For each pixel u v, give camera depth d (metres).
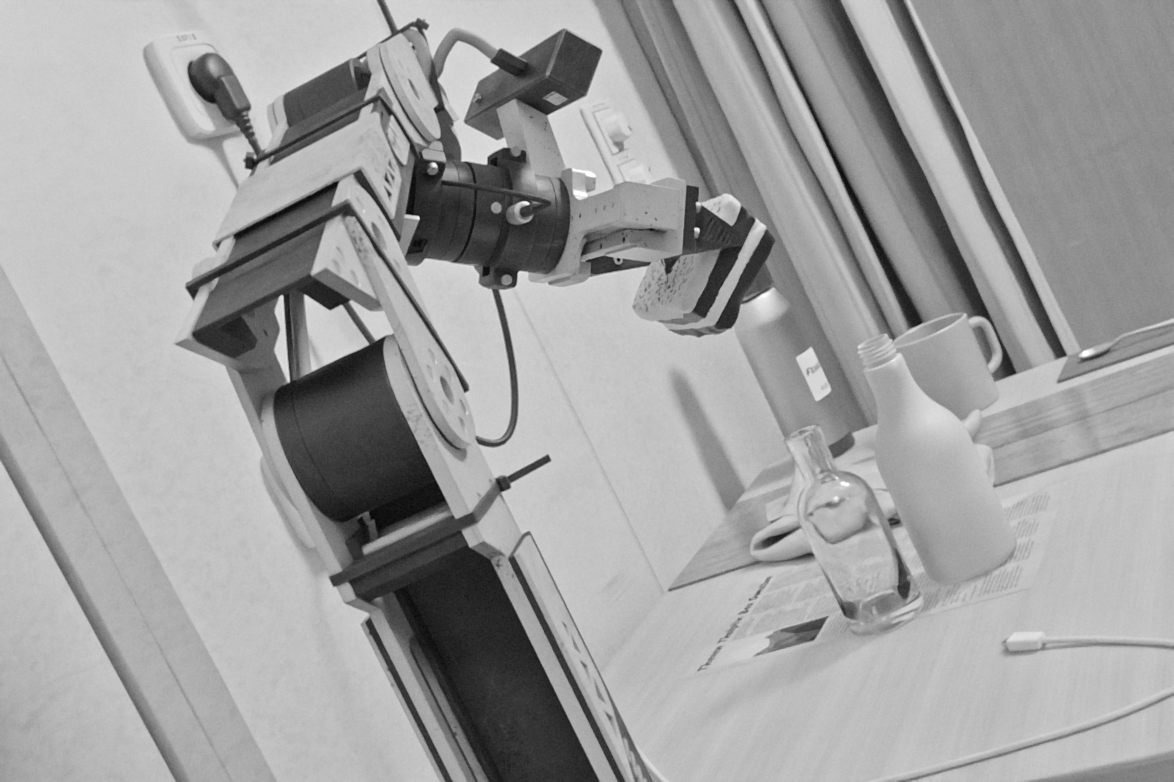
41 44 1.003
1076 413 1.334
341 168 0.561
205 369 1.028
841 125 1.781
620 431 1.525
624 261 0.876
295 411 0.513
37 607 0.829
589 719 0.529
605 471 1.468
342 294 0.492
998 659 0.915
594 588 1.371
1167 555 0.946
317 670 1.018
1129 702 0.786
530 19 1.693
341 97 0.695
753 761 0.942
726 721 1.028
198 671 0.906
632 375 1.595
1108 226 2.942
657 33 1.887
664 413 1.630
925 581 1.109
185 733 0.881
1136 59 2.824
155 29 1.112
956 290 1.807
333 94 0.697
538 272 0.803
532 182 0.774
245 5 1.223
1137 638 0.844
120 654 0.861
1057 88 2.899
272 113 0.708
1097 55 2.850
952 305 1.797
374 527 0.553
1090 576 0.972
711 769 0.961
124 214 1.014
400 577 0.515
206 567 0.963
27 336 0.884
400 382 0.503
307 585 1.039
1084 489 1.139
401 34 0.750
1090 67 2.862
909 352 1.517
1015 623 0.956
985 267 1.728
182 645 0.903
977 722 0.847
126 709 0.856
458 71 1.500
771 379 1.604
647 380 1.622
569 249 0.783
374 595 0.522
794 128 1.796
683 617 1.312
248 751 0.918
